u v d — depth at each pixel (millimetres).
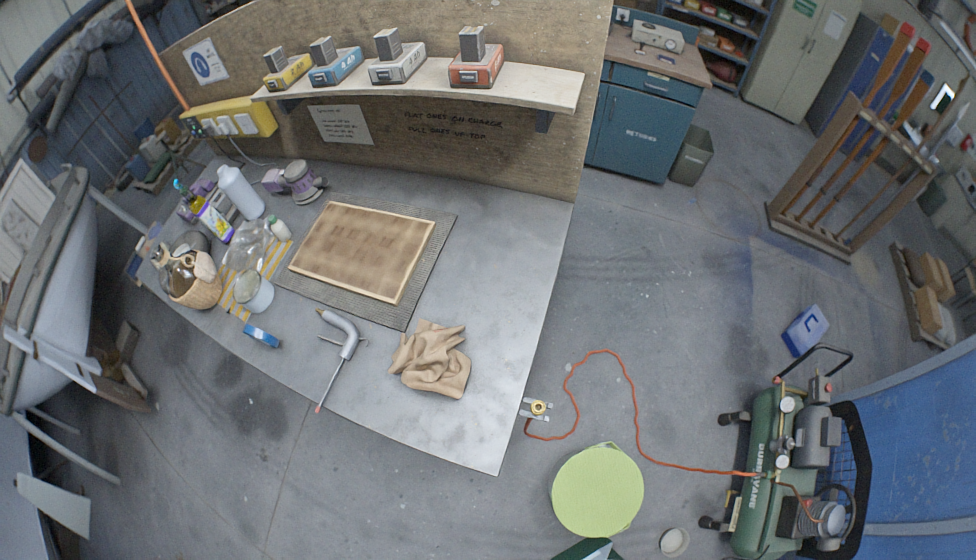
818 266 1817
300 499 1243
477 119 715
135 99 2841
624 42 1459
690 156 1893
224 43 562
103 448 1113
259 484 1253
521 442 1414
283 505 1217
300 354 693
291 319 735
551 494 1096
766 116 2739
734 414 1285
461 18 493
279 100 643
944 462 295
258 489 1239
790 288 1739
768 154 2390
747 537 840
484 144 782
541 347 1622
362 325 728
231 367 1553
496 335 715
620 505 967
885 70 693
